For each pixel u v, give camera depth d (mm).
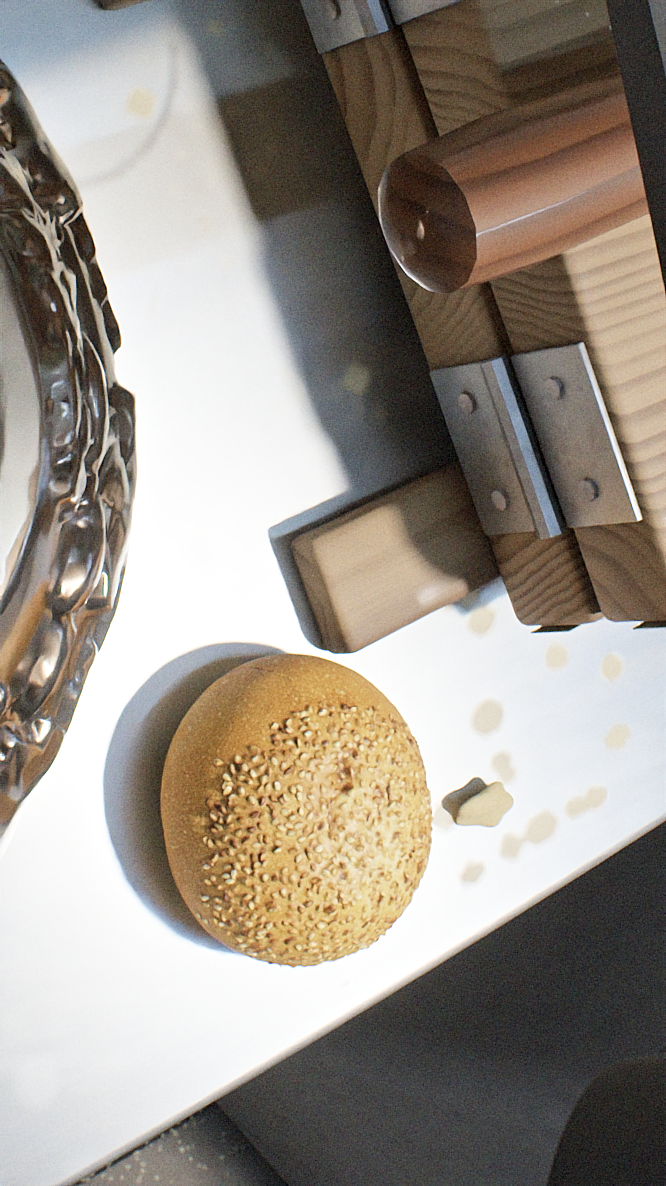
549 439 576
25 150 494
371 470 610
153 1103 546
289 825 539
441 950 600
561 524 581
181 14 598
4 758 471
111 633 560
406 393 620
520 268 491
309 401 602
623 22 87
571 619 594
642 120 82
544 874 623
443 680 613
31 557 451
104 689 557
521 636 630
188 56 597
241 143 602
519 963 1268
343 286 614
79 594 475
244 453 589
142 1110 544
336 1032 1322
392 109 587
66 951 540
